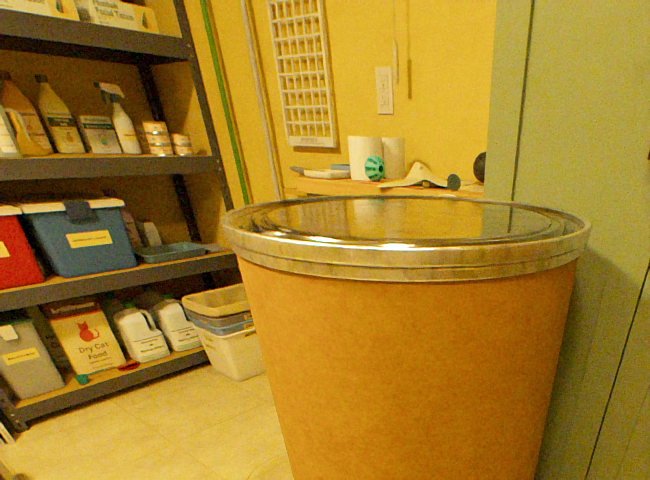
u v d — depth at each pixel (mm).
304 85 1502
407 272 490
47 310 1788
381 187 1139
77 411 1927
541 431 817
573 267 632
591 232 831
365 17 1288
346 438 658
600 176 778
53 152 1786
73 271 1750
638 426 967
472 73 1189
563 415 1071
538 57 746
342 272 497
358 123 1474
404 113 1360
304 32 1401
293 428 724
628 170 748
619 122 723
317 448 704
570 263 611
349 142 1212
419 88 1295
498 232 574
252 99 1702
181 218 2334
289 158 1737
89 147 1873
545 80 757
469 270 500
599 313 890
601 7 667
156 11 1779
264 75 1611
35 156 1590
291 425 725
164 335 2214
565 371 1009
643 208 756
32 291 1647
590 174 785
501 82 792
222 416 1917
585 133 759
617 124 726
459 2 1126
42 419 1869
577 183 805
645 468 1007
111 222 1775
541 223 645
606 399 973
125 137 1844
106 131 1879
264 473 1601
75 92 1843
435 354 561
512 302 555
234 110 1788
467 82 1208
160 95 2023
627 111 710
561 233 617
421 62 1255
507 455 732
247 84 1680
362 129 1476
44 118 1739
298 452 758
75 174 1615
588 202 809
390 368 570
